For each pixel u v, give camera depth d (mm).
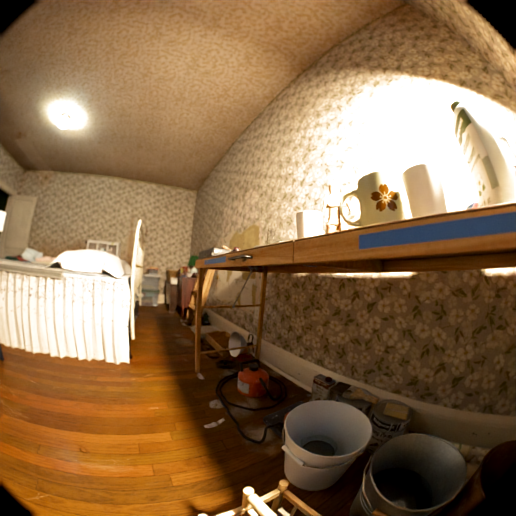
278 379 1074
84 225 2915
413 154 560
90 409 480
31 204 2089
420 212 213
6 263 596
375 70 608
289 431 449
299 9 522
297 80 1273
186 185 3982
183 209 4106
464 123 116
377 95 653
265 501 156
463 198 388
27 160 1685
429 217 173
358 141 819
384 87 599
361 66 682
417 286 565
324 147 1044
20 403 231
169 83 1334
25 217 2010
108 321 1022
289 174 1349
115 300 1061
